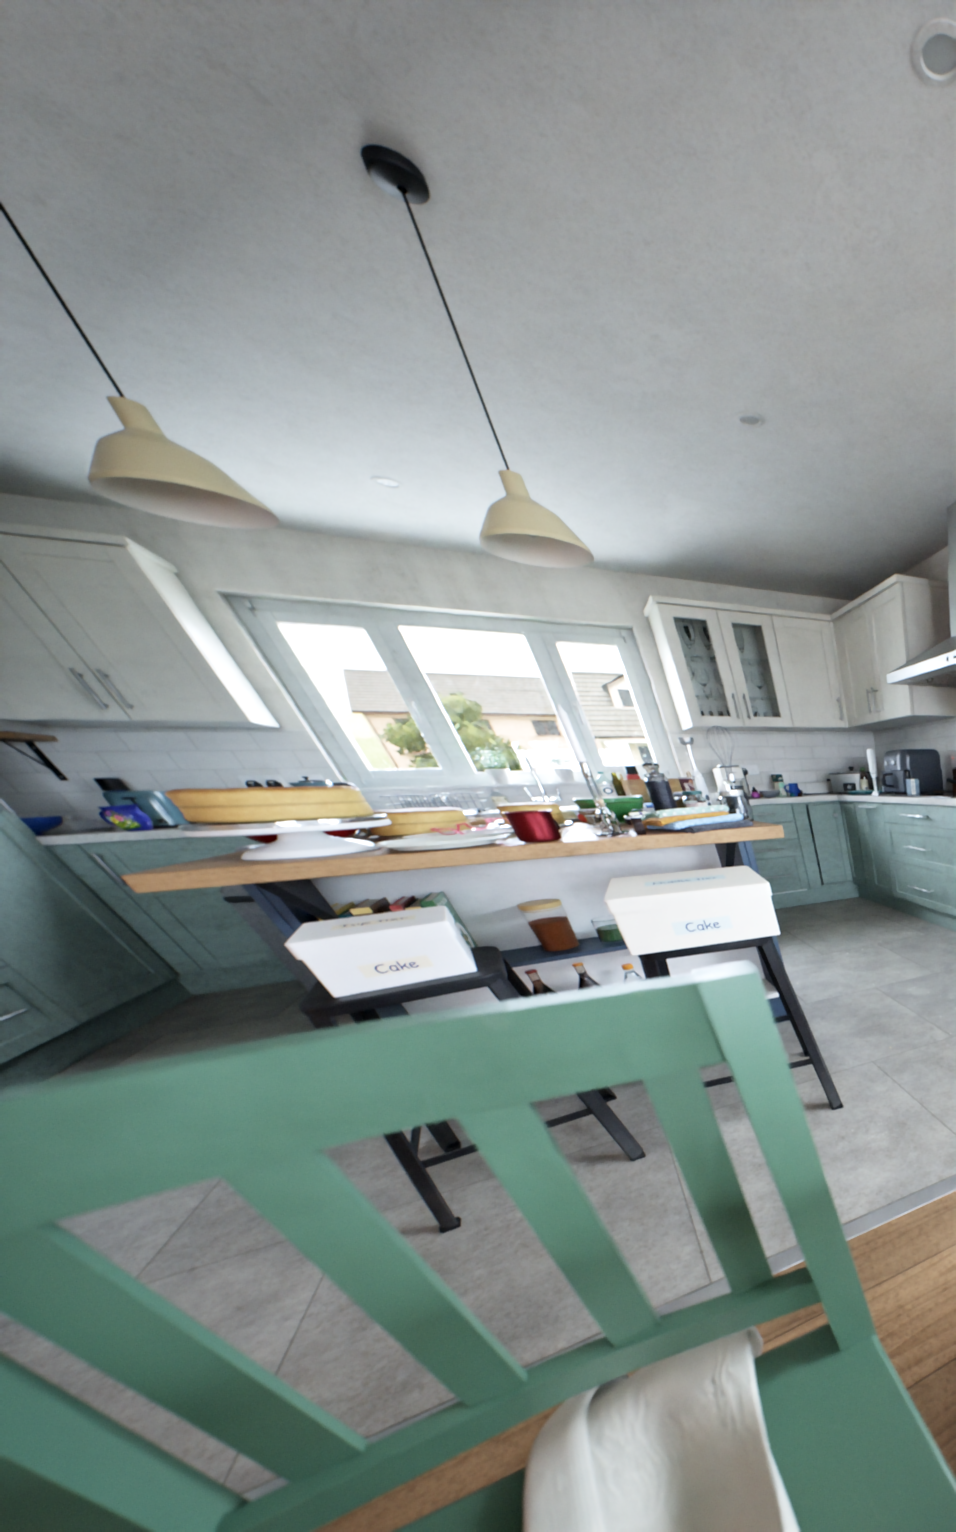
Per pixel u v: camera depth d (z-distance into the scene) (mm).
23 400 1545
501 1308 939
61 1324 252
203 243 1126
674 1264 1012
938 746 3434
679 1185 1210
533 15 810
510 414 1674
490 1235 1093
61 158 969
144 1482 282
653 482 2081
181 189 1025
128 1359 267
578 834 1351
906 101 929
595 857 1591
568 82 888
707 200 1076
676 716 3371
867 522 2471
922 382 1598
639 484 2091
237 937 2442
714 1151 379
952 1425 748
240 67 856
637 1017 310
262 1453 310
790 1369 469
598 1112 1206
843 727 3613
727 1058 333
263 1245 1088
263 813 979
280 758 2627
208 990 2500
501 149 978
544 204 1073
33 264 1157
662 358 1474
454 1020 274
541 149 980
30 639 1988
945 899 2929
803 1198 400
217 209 1062
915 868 3059
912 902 3353
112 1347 263
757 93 911
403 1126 289
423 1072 280
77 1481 258
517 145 973
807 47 856
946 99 928
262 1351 880
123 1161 238
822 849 3659
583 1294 370
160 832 2178
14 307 1256
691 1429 405
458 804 3034
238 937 2444
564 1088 314
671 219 1110
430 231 1117
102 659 2078
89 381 1484
